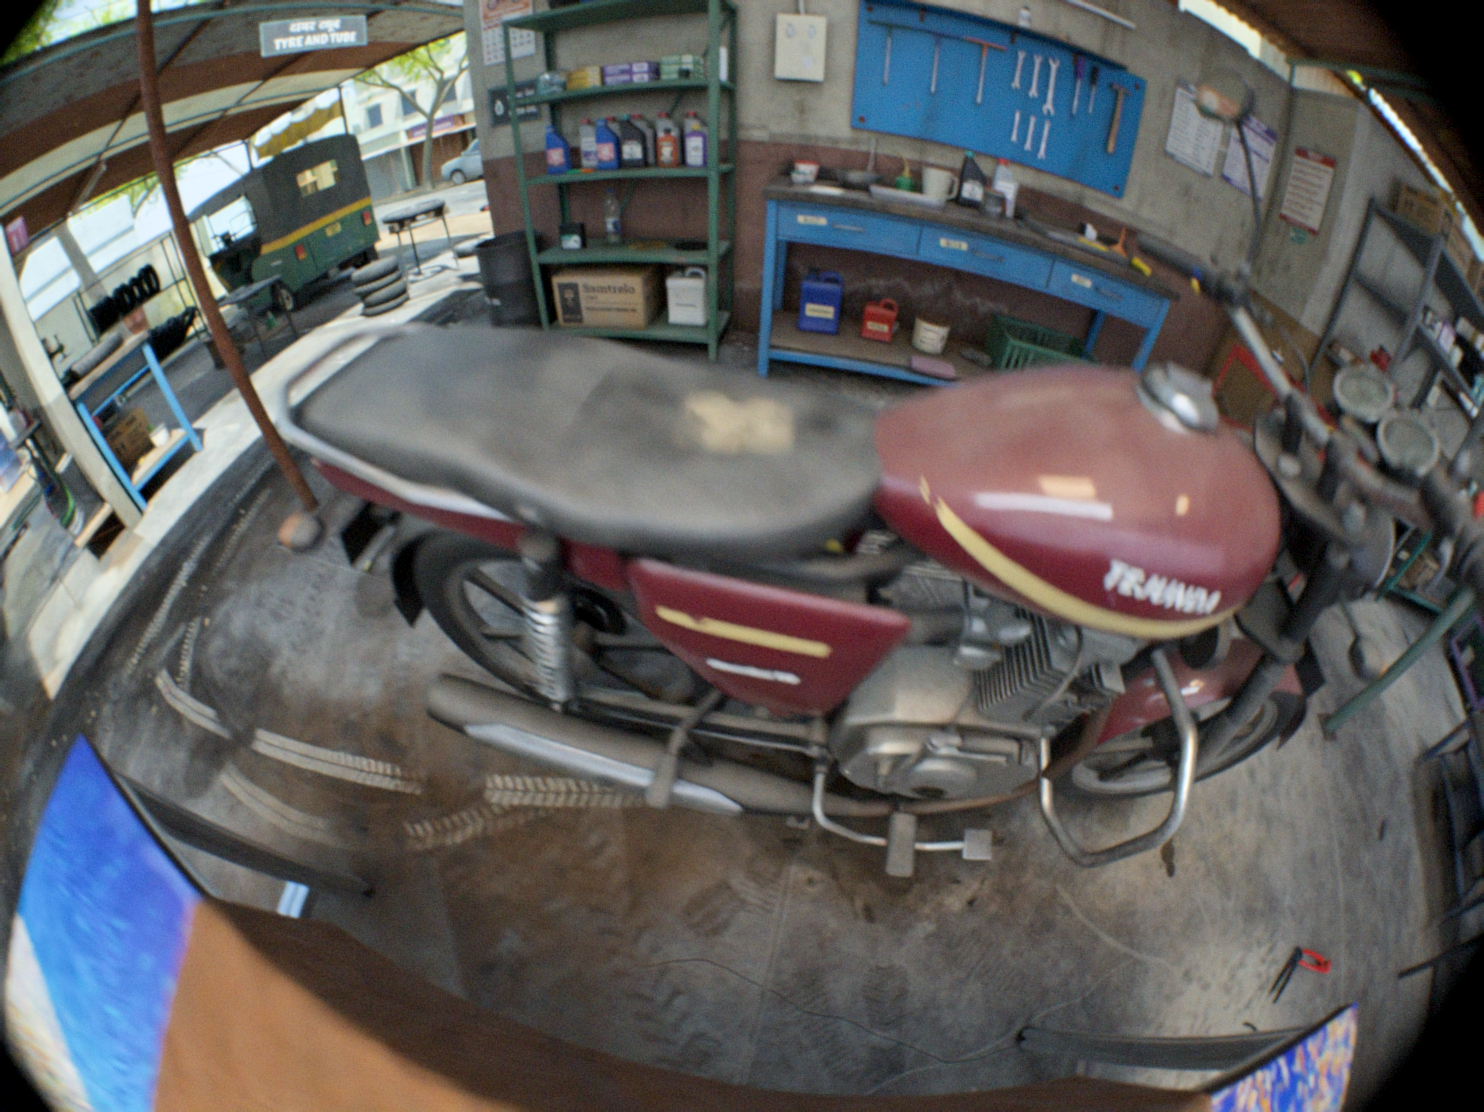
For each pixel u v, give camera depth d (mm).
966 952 720
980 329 2135
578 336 533
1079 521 304
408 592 870
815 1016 666
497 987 683
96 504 1348
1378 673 181
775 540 385
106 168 1328
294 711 1045
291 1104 114
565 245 2075
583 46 1492
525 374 458
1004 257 1437
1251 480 259
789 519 381
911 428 403
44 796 571
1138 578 294
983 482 343
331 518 1561
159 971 139
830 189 1546
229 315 4470
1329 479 233
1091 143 1285
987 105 1349
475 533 492
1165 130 1075
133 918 159
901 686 672
